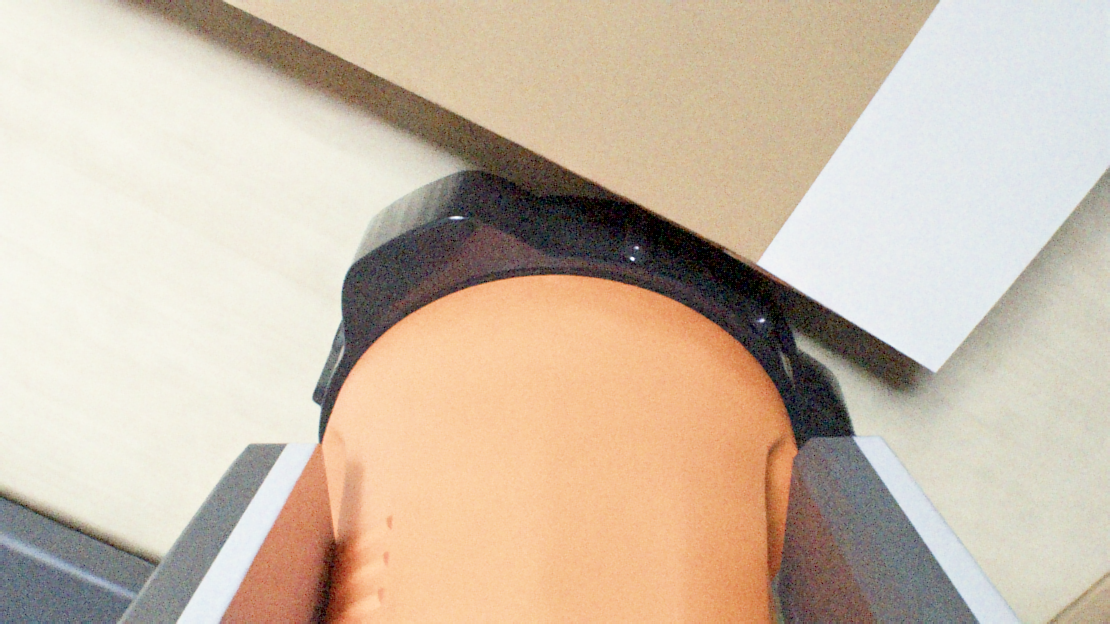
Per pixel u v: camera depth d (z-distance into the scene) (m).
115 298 0.133
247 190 0.123
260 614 0.073
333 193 0.123
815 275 0.102
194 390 0.141
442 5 0.089
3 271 0.131
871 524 0.076
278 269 0.129
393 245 0.111
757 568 0.094
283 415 0.143
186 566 0.070
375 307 0.116
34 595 0.142
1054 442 0.141
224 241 0.127
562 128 0.096
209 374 0.139
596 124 0.095
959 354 0.133
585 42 0.091
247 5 0.090
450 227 0.109
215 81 0.115
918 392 0.136
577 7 0.089
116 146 0.120
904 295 0.101
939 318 0.101
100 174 0.122
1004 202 0.094
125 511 0.156
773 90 0.093
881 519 0.077
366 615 0.085
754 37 0.090
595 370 0.100
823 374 0.130
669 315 0.109
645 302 0.109
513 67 0.092
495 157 0.119
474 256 0.111
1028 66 0.088
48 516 0.157
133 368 0.139
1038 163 0.092
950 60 0.089
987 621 0.063
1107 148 0.090
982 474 0.144
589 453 0.093
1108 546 0.153
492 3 0.089
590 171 0.098
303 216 0.125
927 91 0.091
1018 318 0.129
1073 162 0.091
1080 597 0.159
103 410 0.144
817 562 0.083
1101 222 0.121
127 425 0.145
